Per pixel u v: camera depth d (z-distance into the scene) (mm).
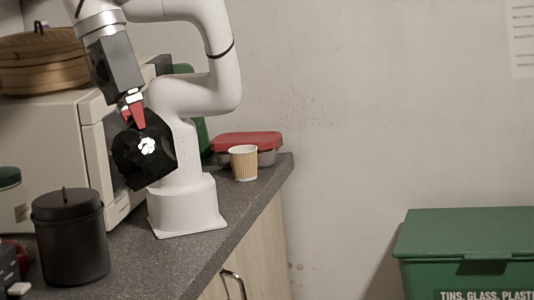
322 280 2506
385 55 2323
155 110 1931
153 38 2442
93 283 1772
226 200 2135
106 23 1569
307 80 2381
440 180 2371
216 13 1805
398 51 2314
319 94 2383
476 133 2322
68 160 1957
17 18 2480
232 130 2457
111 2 1574
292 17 2349
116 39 1557
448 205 2382
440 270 2107
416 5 2277
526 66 2255
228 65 1862
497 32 2251
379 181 2406
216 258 1868
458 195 2370
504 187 2340
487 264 2080
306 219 2473
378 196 2416
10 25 2446
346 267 2483
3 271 1623
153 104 1930
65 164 1961
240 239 2011
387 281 2468
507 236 2131
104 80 1573
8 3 2440
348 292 2499
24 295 1751
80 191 1805
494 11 2240
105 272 1788
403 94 2337
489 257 2043
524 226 2174
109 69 1550
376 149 2387
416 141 2359
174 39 2430
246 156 2230
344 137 2397
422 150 2362
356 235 2455
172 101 1916
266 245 2331
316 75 2373
